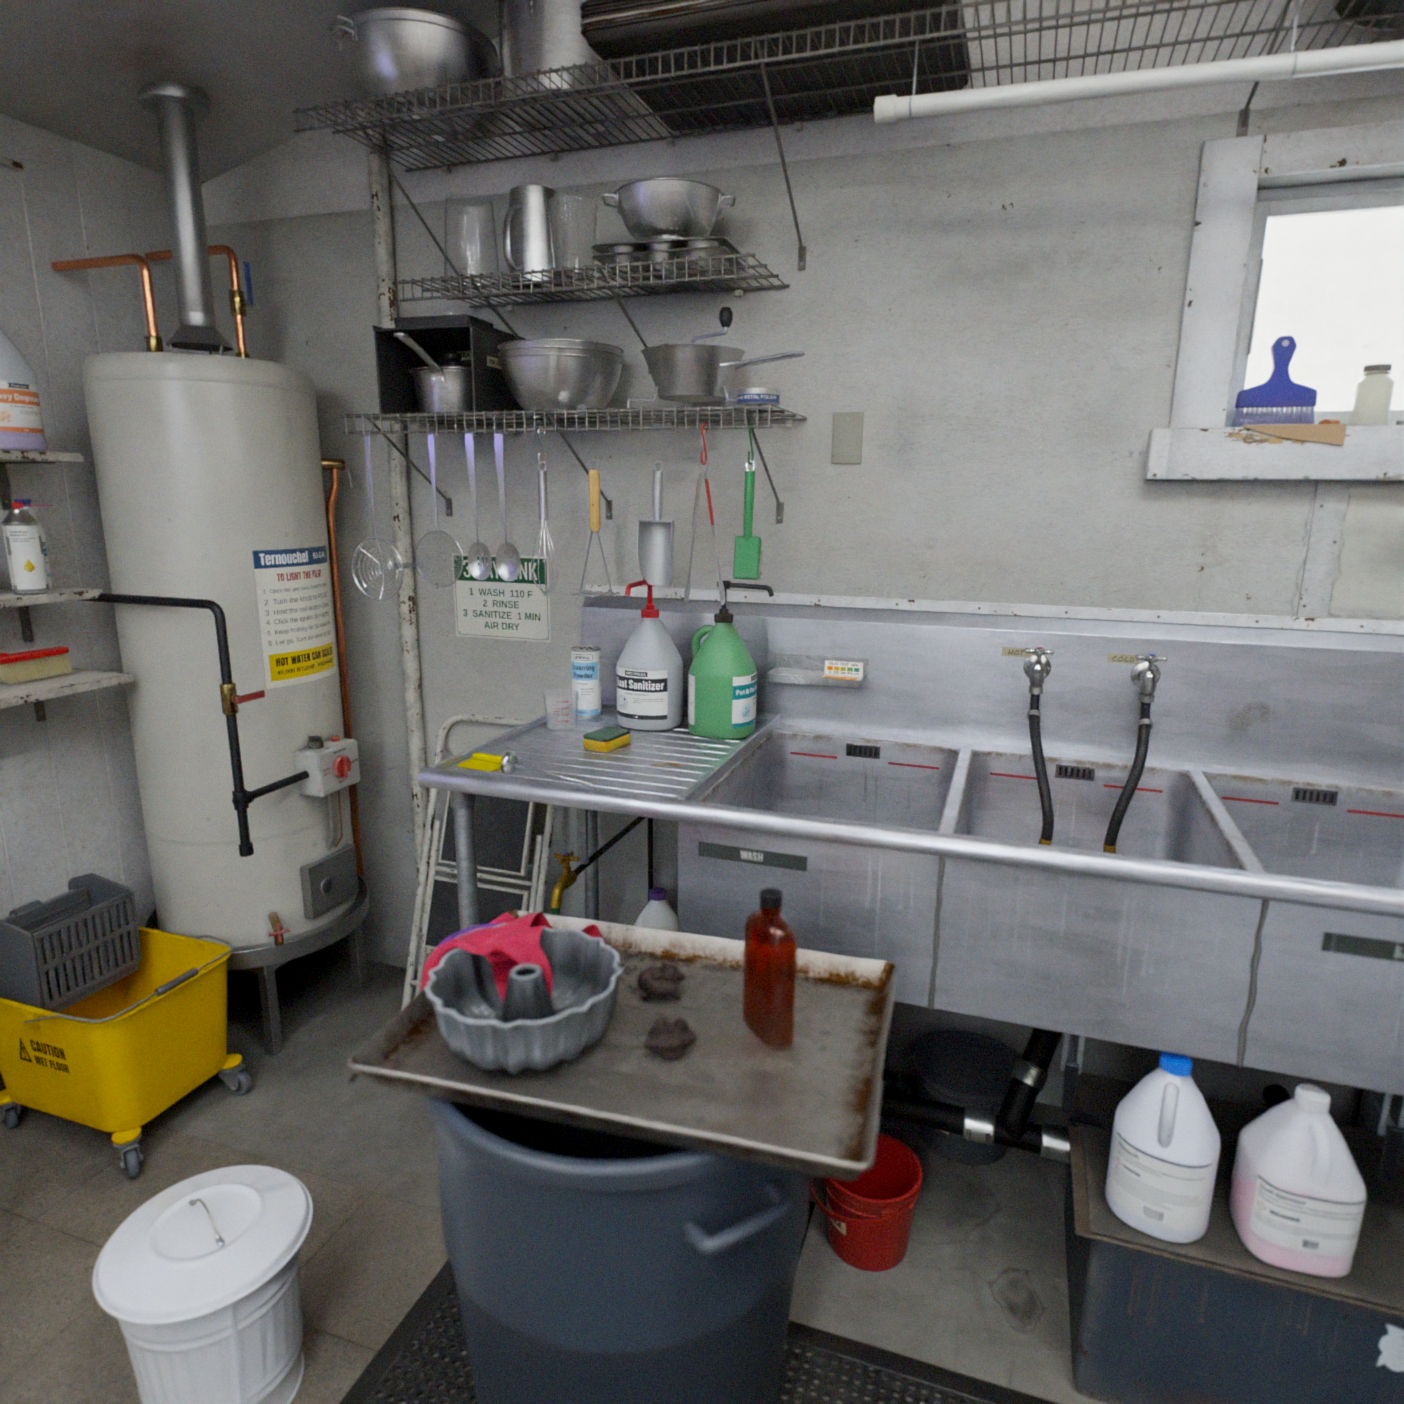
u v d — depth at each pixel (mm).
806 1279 1750
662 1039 1195
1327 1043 1346
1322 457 1744
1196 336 1796
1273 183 1752
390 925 2857
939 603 2081
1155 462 1840
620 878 2535
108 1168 2018
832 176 1972
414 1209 1911
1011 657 2032
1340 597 1825
